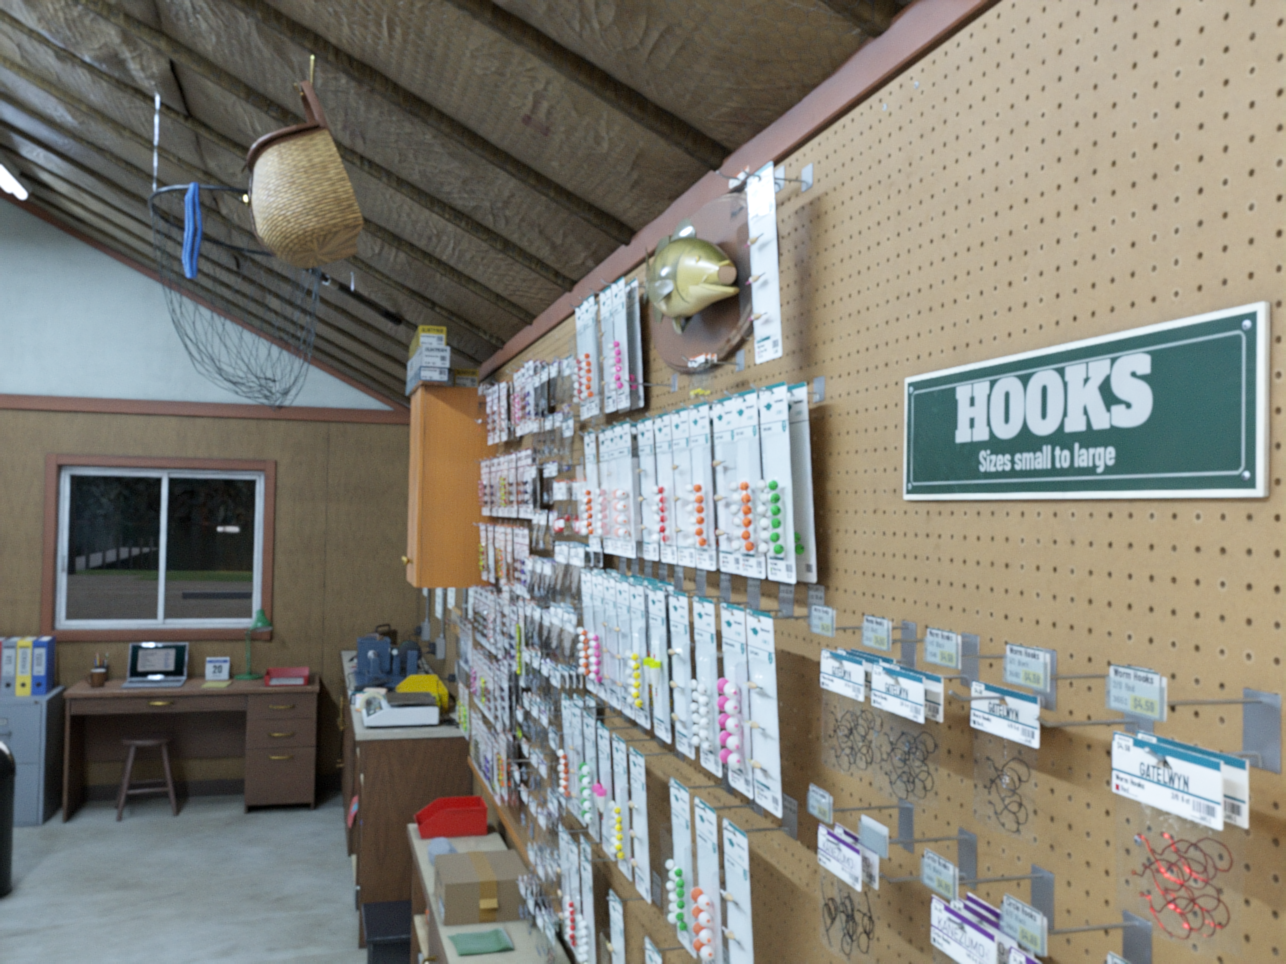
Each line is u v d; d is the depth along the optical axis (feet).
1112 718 3.194
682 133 6.317
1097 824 3.243
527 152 7.655
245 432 24.005
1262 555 2.704
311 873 18.821
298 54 8.005
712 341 6.318
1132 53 3.187
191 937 15.951
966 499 3.940
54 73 11.805
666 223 7.411
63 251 23.104
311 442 24.371
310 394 24.385
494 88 6.943
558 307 10.705
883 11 4.511
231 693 22.189
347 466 24.569
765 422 5.150
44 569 22.853
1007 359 3.691
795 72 5.155
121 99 11.443
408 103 7.822
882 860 4.446
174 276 22.461
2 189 22.770
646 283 6.951
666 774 7.153
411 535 14.592
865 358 4.697
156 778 23.394
